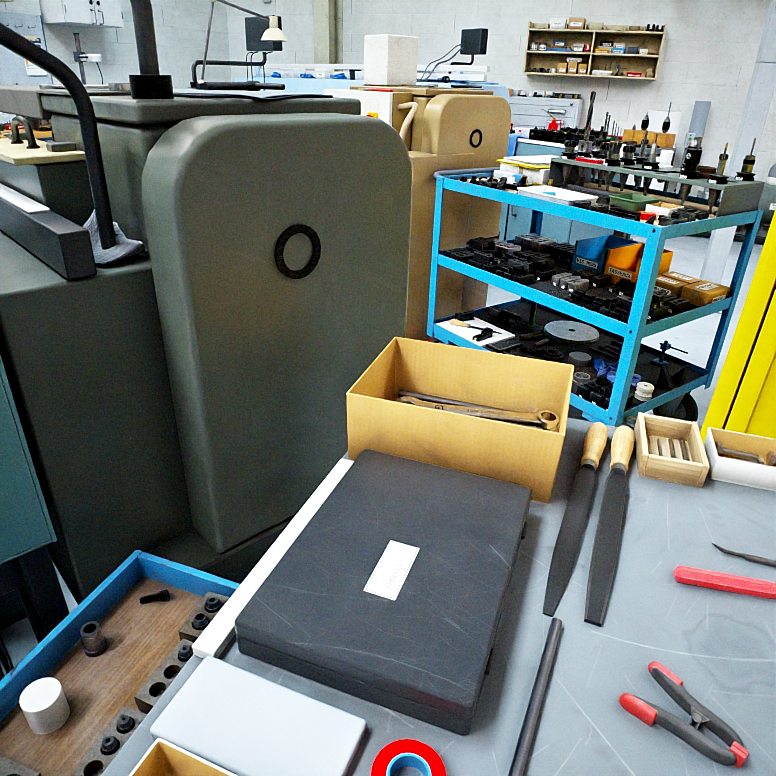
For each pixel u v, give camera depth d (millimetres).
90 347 808
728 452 794
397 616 504
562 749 443
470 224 2854
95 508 901
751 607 570
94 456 870
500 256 2659
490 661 483
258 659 504
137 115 741
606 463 786
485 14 6309
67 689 726
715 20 5642
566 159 2345
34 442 804
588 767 431
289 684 486
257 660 506
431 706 446
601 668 507
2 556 799
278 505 1021
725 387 1566
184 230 728
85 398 829
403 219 981
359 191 895
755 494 733
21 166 908
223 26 7232
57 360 783
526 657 516
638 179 2339
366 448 760
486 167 2775
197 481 941
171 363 868
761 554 637
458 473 690
